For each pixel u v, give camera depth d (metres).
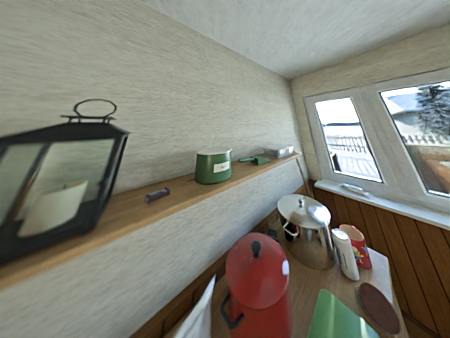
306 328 0.353
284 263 0.422
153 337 0.339
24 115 0.304
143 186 0.405
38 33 0.354
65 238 0.205
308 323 0.362
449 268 0.637
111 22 0.480
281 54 1.045
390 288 0.433
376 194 0.884
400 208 0.732
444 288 0.638
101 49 0.437
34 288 0.257
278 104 1.224
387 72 0.944
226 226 0.554
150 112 0.483
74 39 0.399
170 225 0.428
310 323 0.362
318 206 0.661
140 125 0.450
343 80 1.156
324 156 1.180
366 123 0.998
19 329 0.238
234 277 0.386
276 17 0.689
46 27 0.367
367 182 0.933
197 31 0.769
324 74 1.298
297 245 0.541
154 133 0.472
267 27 0.757
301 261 0.519
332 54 1.070
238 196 0.637
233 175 0.473
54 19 0.383
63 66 0.368
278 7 0.632
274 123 1.073
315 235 0.529
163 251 0.399
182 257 0.425
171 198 0.328
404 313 0.704
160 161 0.460
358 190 0.888
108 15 0.480
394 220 0.794
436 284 0.655
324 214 0.606
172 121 0.527
